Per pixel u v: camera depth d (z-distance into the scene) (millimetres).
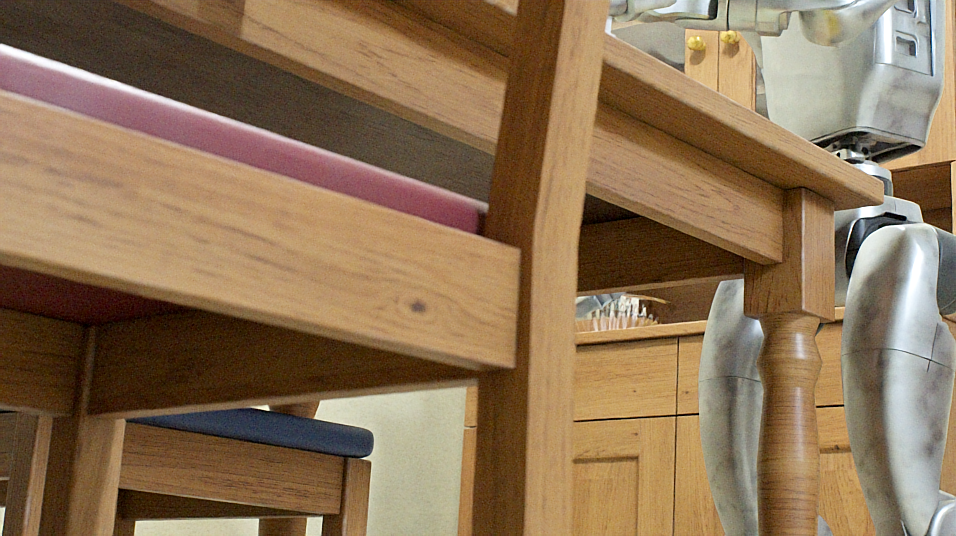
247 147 764
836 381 2741
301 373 954
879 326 1641
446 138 1547
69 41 1339
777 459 1580
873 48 1801
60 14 1282
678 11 1735
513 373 830
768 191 1627
